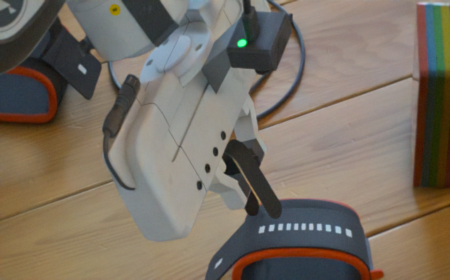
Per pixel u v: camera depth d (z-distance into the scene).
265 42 0.710
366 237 0.895
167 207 0.718
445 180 0.912
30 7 0.651
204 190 0.752
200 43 0.757
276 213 0.818
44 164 0.979
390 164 0.945
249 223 0.833
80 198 0.948
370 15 1.084
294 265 0.867
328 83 1.021
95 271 0.891
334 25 1.078
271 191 0.819
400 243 0.885
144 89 0.742
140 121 0.716
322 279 0.855
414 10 1.084
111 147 0.702
